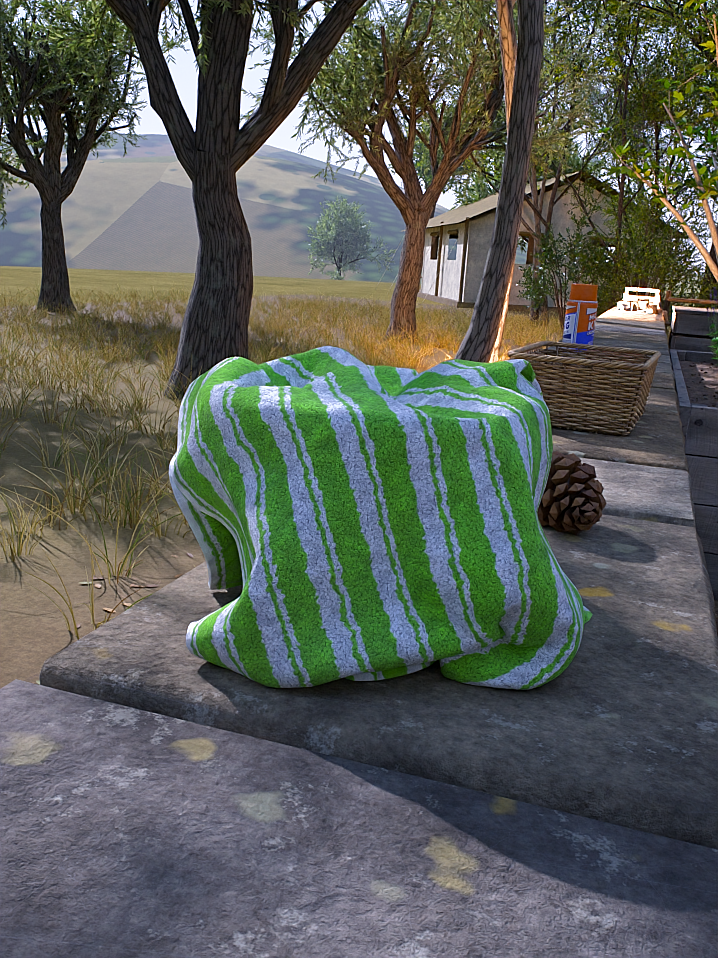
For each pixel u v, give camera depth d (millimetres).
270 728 531
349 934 362
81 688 573
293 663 544
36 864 391
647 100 14935
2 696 532
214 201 5552
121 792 446
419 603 553
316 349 715
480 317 6105
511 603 541
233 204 5595
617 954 360
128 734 500
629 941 367
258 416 557
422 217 11338
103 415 5214
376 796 456
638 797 474
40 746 482
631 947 364
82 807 432
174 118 5366
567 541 912
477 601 538
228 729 538
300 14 5314
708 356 4846
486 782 494
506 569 540
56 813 427
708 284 15141
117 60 12815
